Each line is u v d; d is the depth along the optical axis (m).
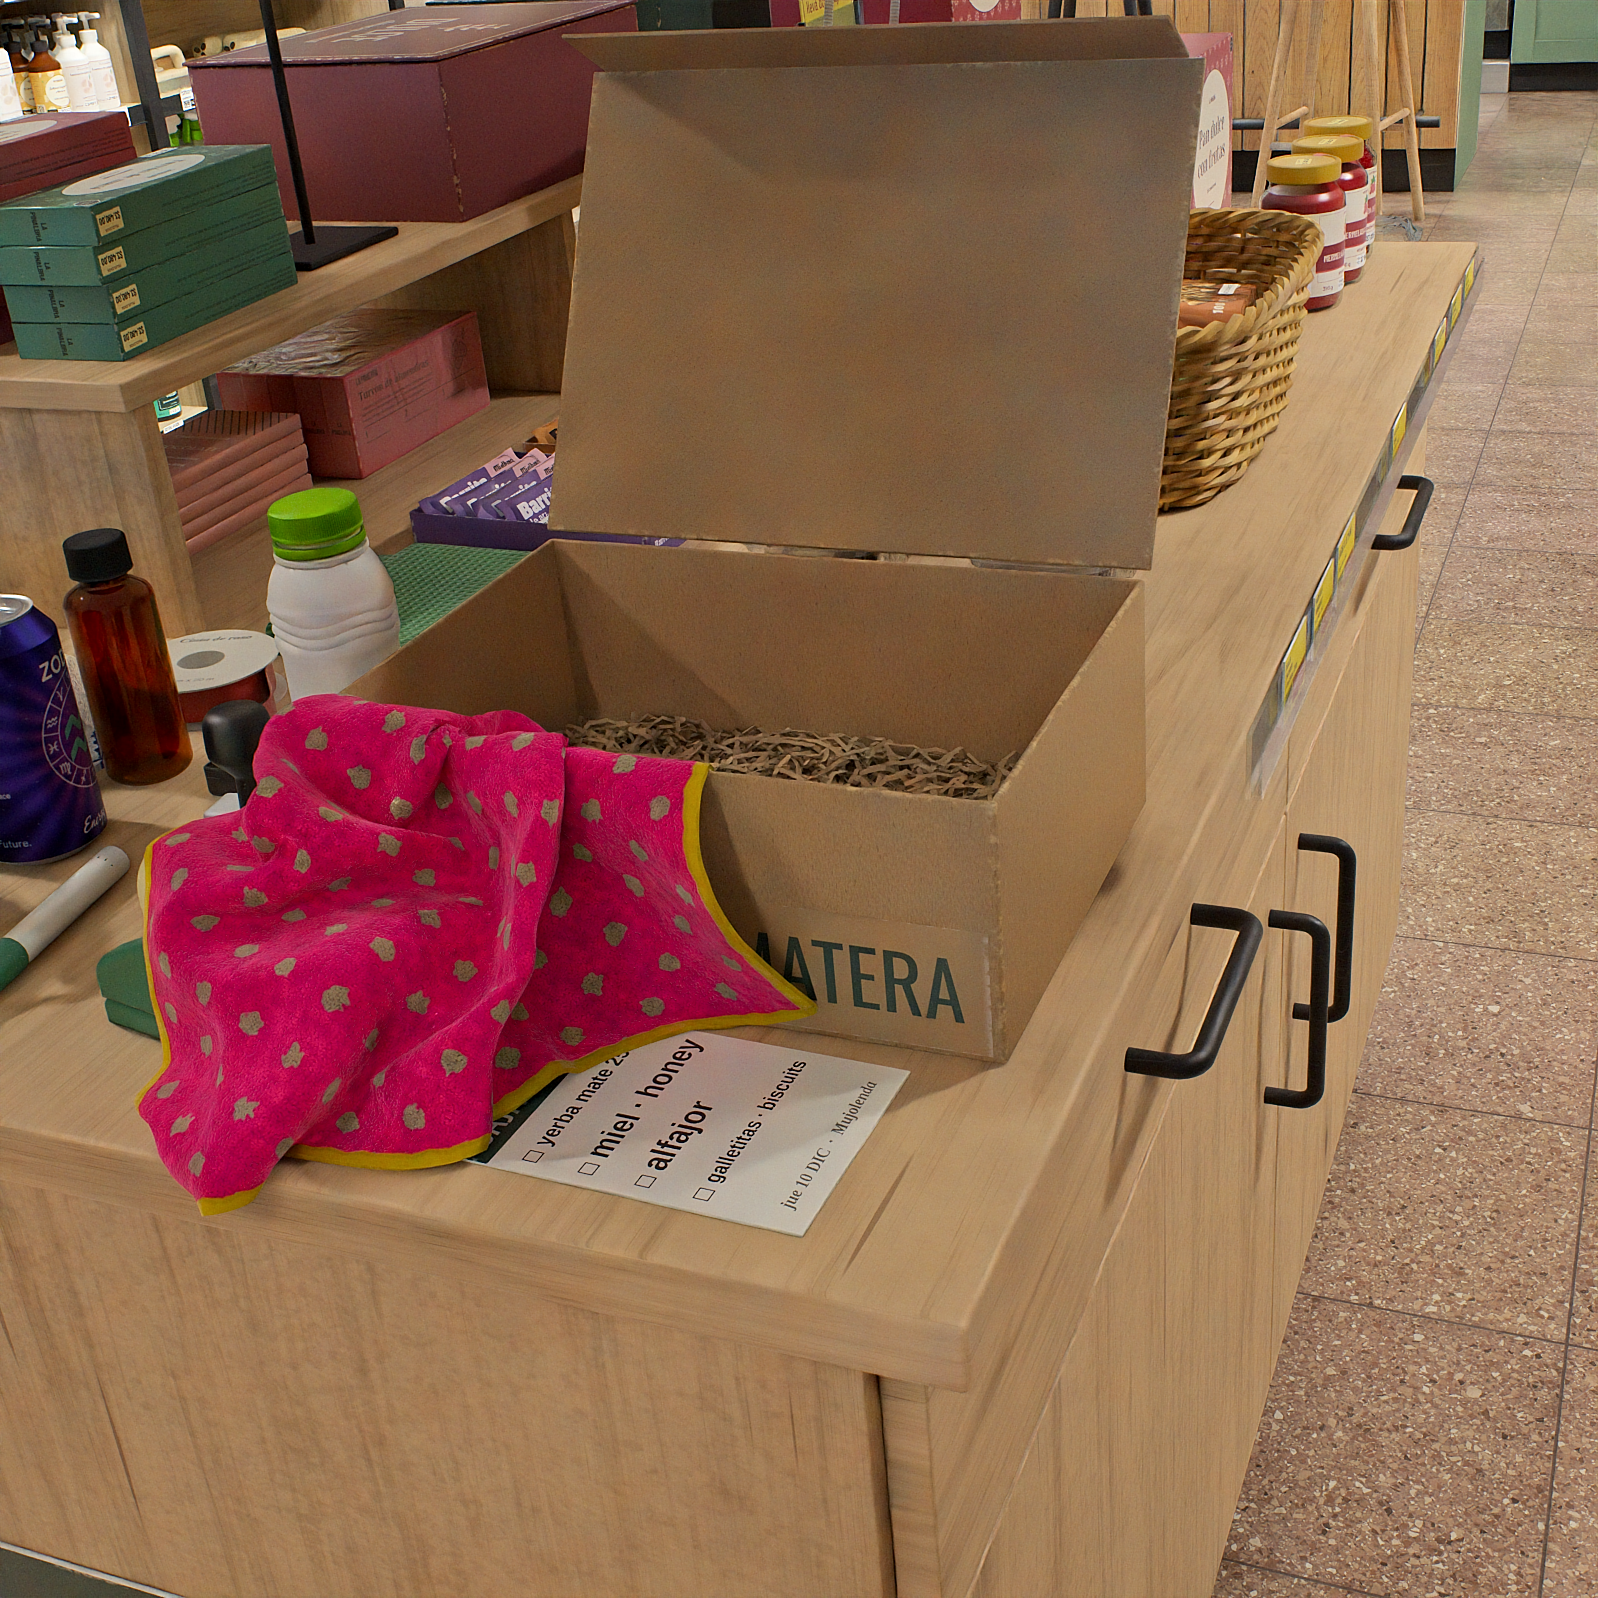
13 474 1.214
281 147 1.506
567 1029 0.800
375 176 1.486
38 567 1.241
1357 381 1.511
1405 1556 1.549
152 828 1.002
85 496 1.201
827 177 0.956
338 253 1.390
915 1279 0.666
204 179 1.234
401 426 1.518
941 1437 0.745
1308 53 5.409
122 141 1.321
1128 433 0.901
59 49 4.005
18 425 1.195
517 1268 0.711
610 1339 0.756
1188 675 1.070
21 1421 0.931
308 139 1.494
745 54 0.952
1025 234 0.920
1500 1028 2.151
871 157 0.948
